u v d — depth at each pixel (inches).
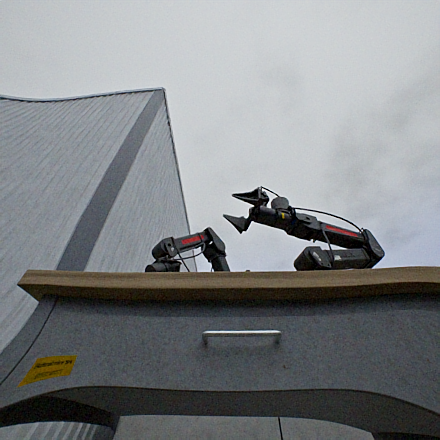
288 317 19.15
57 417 21.78
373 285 19.46
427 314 18.60
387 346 17.05
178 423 107.99
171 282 20.36
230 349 17.66
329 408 23.65
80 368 16.78
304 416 28.42
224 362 17.04
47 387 16.29
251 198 30.10
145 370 16.71
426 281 19.25
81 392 19.71
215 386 15.91
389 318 18.43
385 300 20.11
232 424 107.00
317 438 104.28
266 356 17.20
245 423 107.06
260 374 16.35
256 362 16.94
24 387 16.53
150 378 16.32
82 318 19.48
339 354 16.89
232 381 16.11
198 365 16.94
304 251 27.74
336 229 32.73
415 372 16.16
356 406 21.61
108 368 16.76
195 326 18.95
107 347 17.84
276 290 19.90
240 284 20.00
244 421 107.55
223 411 26.64
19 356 18.10
